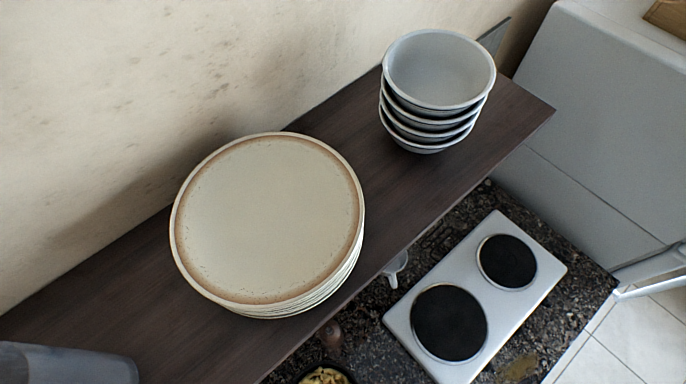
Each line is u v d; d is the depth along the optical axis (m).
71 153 0.307
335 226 0.345
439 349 0.823
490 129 0.472
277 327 0.360
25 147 0.278
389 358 0.889
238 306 0.306
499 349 0.891
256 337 0.356
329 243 0.337
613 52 0.673
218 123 0.400
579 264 0.989
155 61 0.302
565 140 0.873
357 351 0.899
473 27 0.675
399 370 0.875
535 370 0.866
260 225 0.353
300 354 0.900
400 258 0.991
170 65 0.313
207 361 0.347
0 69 0.235
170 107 0.343
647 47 0.636
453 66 0.403
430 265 1.000
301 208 0.360
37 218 0.328
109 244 0.410
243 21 0.333
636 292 1.042
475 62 0.382
